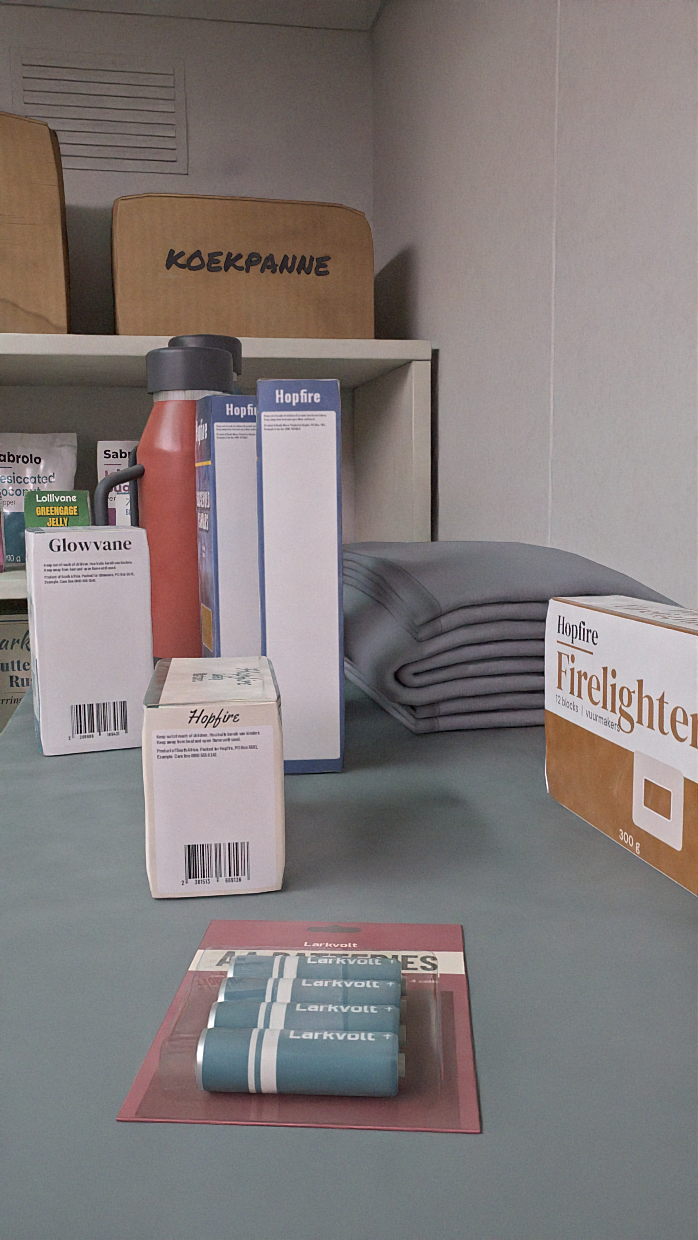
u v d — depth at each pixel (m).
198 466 0.626
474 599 0.594
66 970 0.316
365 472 1.442
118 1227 0.207
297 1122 0.238
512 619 0.611
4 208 1.106
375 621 0.648
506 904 0.361
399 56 1.312
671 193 0.656
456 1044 0.270
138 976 0.311
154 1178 0.221
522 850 0.414
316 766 0.524
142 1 1.393
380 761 0.548
